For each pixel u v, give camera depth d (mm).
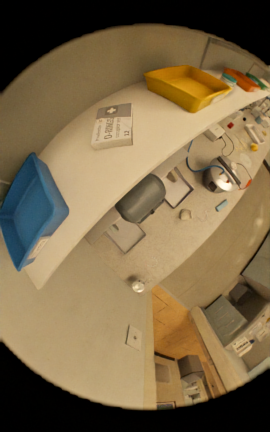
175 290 1509
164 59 147
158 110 207
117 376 112
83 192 202
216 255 1519
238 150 683
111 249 667
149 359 240
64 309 230
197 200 673
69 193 202
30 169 171
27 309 125
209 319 1169
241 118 693
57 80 79
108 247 668
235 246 1522
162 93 193
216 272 1513
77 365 89
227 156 681
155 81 162
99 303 373
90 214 201
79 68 84
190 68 165
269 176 1550
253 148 636
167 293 1508
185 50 104
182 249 667
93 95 187
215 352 561
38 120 134
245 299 1228
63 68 58
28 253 142
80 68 85
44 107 119
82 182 203
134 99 208
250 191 1541
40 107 110
